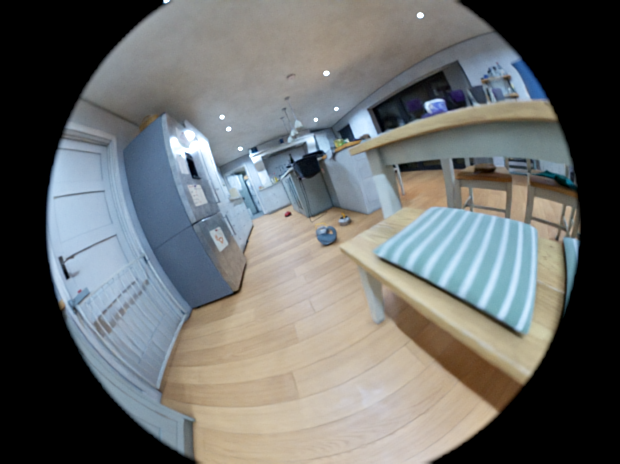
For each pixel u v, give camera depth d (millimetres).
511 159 633
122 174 597
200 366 477
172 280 975
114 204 525
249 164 4989
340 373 401
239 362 530
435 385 184
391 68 1650
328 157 2004
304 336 641
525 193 469
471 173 553
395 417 144
